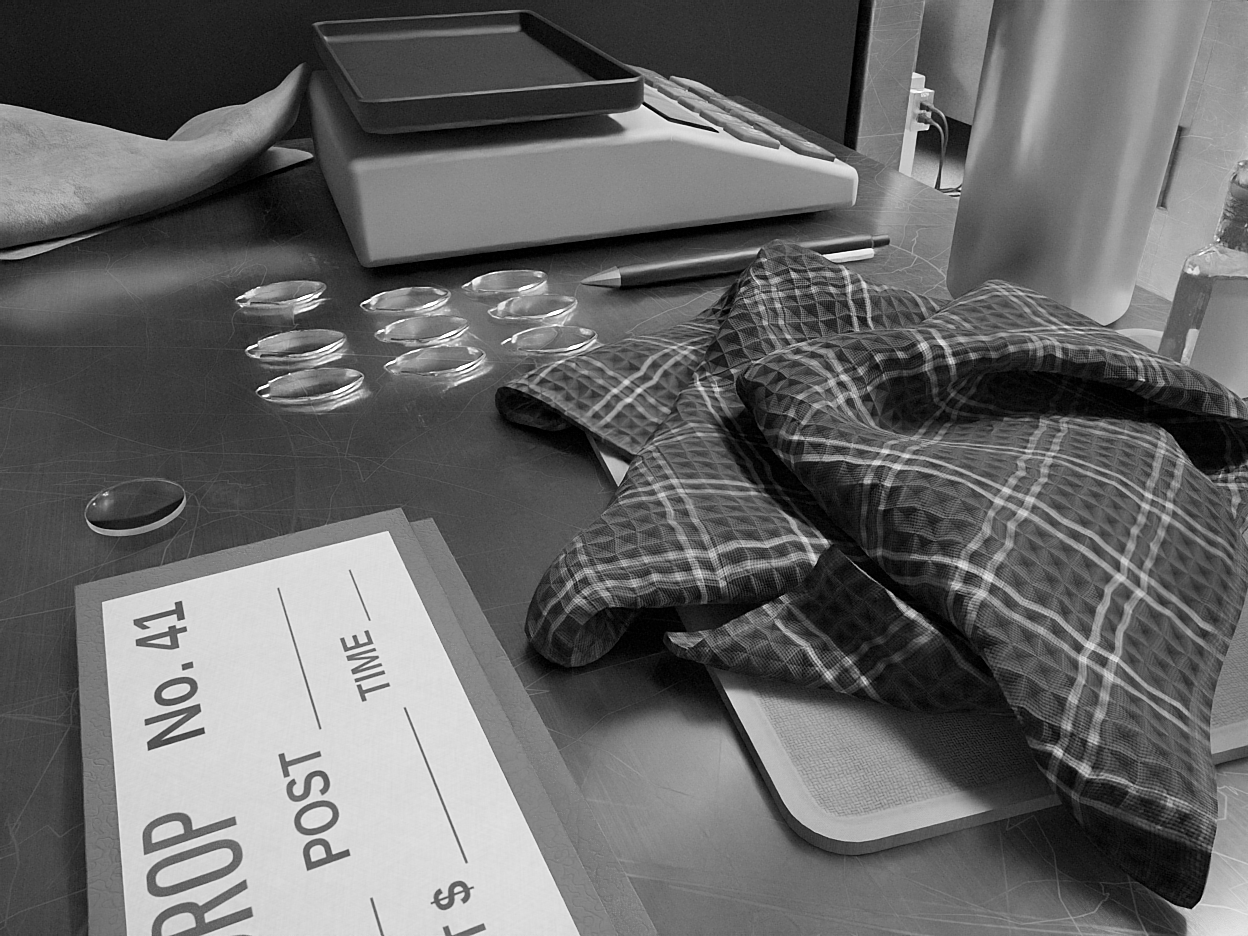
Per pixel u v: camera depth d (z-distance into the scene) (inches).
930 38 145.24
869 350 10.69
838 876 7.65
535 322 15.75
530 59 19.97
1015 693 7.87
